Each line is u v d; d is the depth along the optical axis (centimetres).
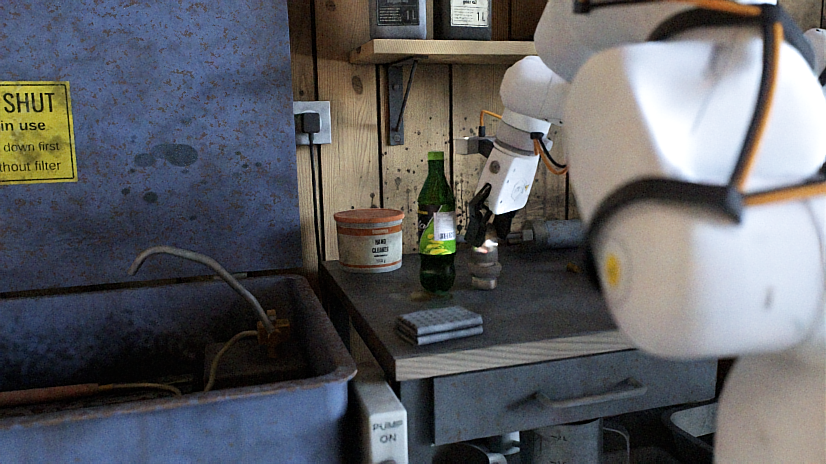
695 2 40.5
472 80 138.7
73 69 109.5
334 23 128.7
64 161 109.9
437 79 136.5
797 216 31.0
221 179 117.5
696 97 36.3
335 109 131.3
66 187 110.3
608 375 88.2
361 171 134.9
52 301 108.2
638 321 32.3
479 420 83.4
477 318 85.0
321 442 72.9
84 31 109.6
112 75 111.2
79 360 110.9
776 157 37.8
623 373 88.9
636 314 32.3
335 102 131.1
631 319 32.8
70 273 111.4
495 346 82.4
